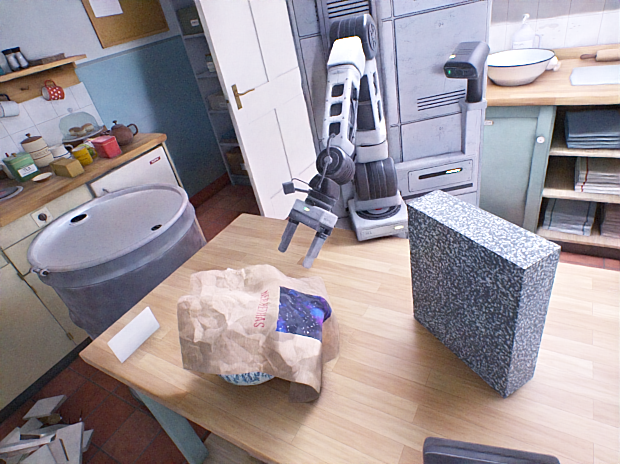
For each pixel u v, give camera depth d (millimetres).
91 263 1315
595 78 1799
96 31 2517
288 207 3034
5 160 2034
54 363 2014
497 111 1871
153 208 1644
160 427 1720
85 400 1920
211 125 3495
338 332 845
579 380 703
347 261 1111
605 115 1921
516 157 1957
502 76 1887
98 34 2530
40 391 2022
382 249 1127
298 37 1062
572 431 635
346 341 873
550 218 2131
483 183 2119
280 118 2774
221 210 3356
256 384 758
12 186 2058
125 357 949
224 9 2214
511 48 2115
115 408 1849
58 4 2323
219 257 1247
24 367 1894
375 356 826
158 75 2966
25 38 2207
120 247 1417
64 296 1443
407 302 937
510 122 1877
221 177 3684
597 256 2094
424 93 1168
